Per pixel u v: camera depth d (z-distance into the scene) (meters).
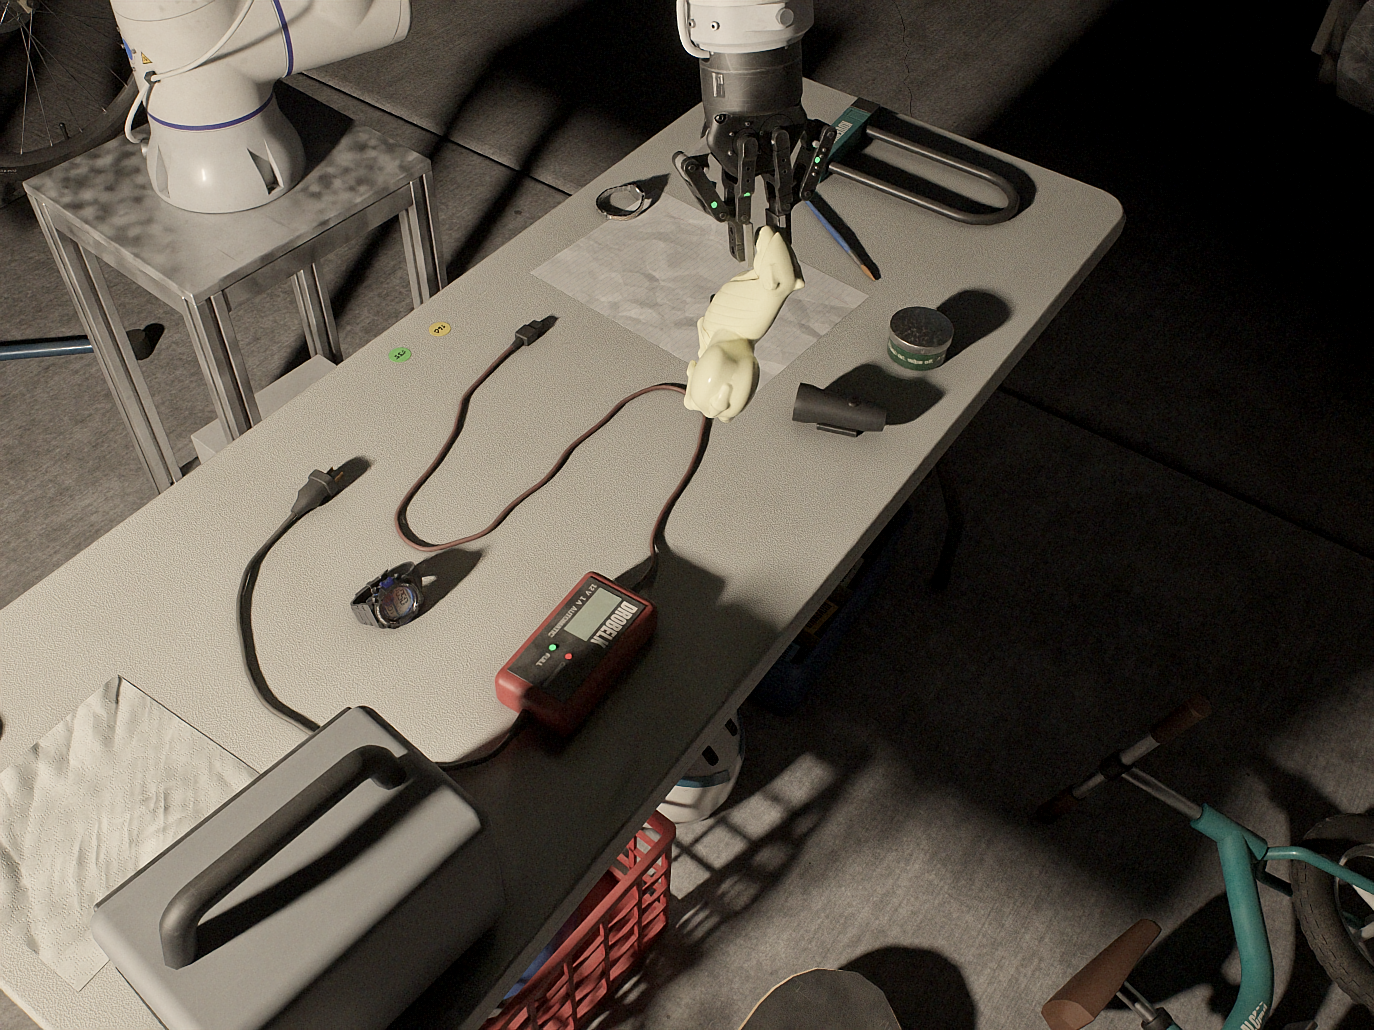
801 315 1.470
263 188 1.600
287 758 0.883
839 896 1.771
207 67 1.479
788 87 0.898
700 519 1.252
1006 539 2.230
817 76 3.291
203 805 1.025
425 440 1.314
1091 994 1.508
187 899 0.750
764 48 0.871
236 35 1.478
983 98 3.243
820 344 1.437
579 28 3.424
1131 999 1.558
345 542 1.218
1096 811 1.873
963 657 2.055
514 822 1.024
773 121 0.934
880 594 2.137
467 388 1.369
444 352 1.408
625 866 1.791
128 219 1.586
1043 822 1.853
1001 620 2.108
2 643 1.126
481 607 1.170
